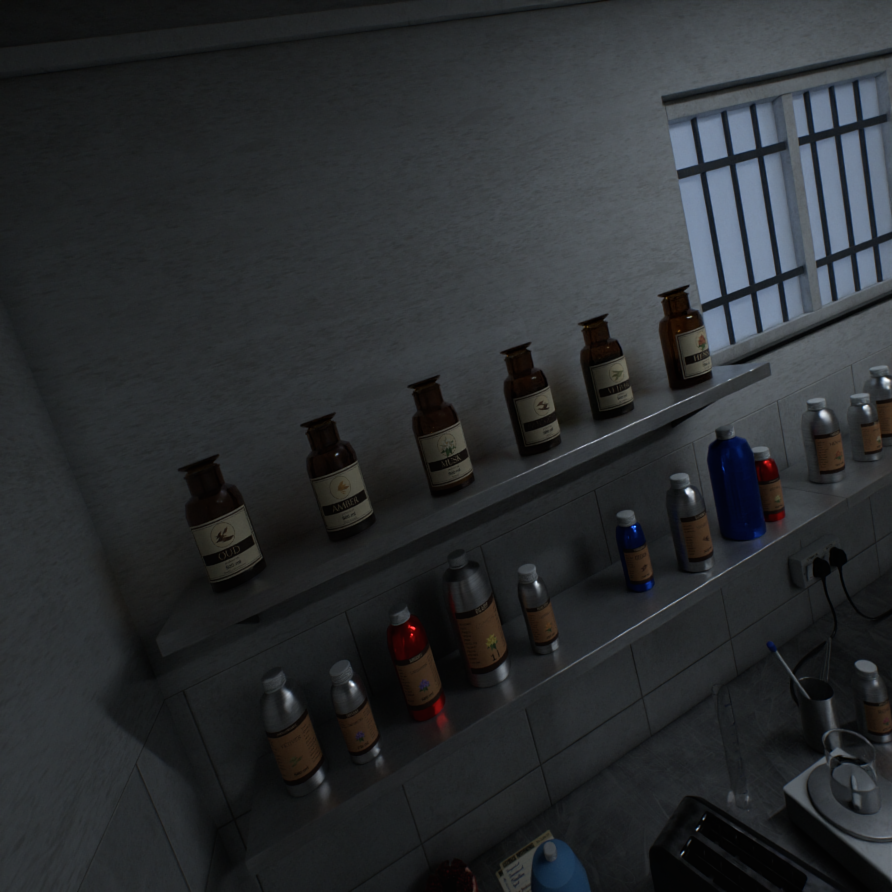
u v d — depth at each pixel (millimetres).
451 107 897
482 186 927
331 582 879
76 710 572
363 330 870
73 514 704
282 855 677
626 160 1028
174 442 782
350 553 682
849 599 1260
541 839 1003
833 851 804
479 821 1011
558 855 782
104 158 728
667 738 1129
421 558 933
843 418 1301
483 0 890
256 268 806
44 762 497
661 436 1104
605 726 1104
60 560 636
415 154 881
